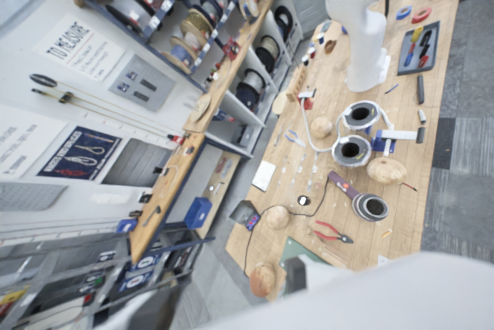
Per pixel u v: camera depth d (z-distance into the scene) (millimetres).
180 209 1952
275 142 749
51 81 977
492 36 1107
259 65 1886
